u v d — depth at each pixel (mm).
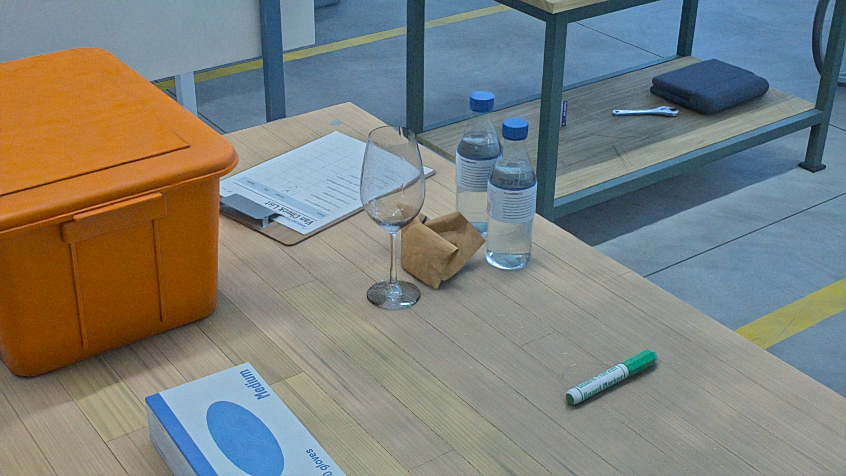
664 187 3665
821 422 1274
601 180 3237
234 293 1496
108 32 1761
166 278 1375
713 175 3742
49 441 1236
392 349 1389
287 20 1939
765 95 3787
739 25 5024
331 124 1966
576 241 1621
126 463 1206
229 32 1884
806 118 3634
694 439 1247
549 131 2959
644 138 3486
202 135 1376
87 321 1337
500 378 1340
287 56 4655
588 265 1564
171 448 1169
